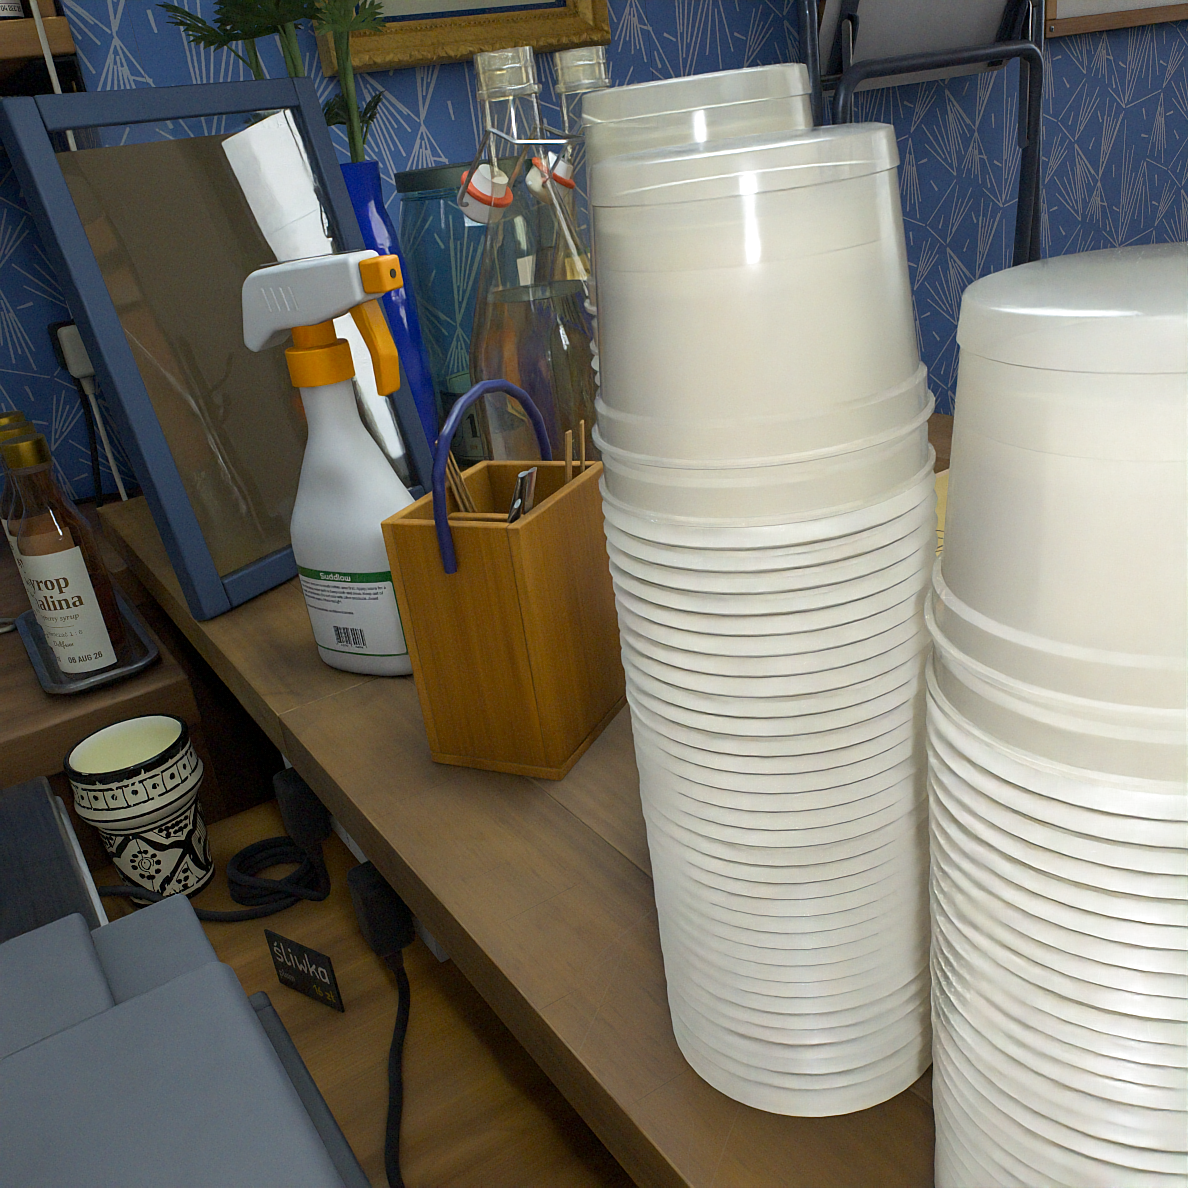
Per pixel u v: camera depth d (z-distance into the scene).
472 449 1.002
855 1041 0.318
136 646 0.883
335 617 0.626
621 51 1.209
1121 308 1.782
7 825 0.706
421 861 0.467
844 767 0.285
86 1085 0.357
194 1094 0.348
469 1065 0.608
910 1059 0.331
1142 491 0.179
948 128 1.487
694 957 0.326
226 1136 0.331
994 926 0.227
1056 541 0.191
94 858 0.852
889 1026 0.321
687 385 0.253
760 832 0.293
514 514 0.470
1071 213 1.660
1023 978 0.227
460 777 0.524
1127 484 0.180
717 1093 0.339
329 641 0.637
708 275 0.242
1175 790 0.194
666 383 0.256
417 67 1.098
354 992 0.672
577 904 0.428
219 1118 0.338
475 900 0.439
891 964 0.313
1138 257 1.771
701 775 0.292
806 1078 0.322
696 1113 0.333
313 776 0.577
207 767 0.881
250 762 1.203
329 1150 0.446
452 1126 0.572
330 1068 0.619
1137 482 0.179
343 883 0.774
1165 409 0.188
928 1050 0.334
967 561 0.213
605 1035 0.366
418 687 0.523
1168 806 0.193
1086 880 0.205
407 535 0.488
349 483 0.594
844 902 0.298
